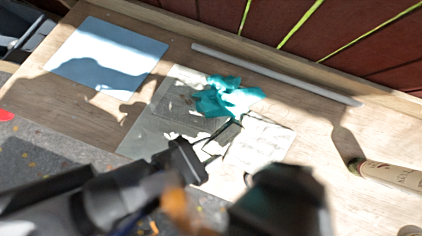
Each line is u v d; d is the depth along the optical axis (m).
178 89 0.420
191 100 0.415
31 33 0.499
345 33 0.259
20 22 0.660
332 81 0.387
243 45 0.377
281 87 0.422
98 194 0.139
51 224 0.108
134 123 0.406
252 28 0.330
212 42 0.418
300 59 0.359
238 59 0.407
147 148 0.397
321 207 0.082
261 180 0.110
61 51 0.430
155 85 0.422
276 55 0.367
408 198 0.383
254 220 0.075
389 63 0.286
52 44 0.438
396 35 0.230
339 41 0.279
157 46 0.433
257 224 0.073
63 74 0.421
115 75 0.421
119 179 0.157
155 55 0.429
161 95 0.417
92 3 0.455
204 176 0.223
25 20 0.667
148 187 0.117
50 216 0.115
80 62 0.426
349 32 0.254
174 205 0.050
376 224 0.374
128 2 0.381
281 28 0.300
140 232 1.094
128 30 0.440
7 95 0.417
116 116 0.410
